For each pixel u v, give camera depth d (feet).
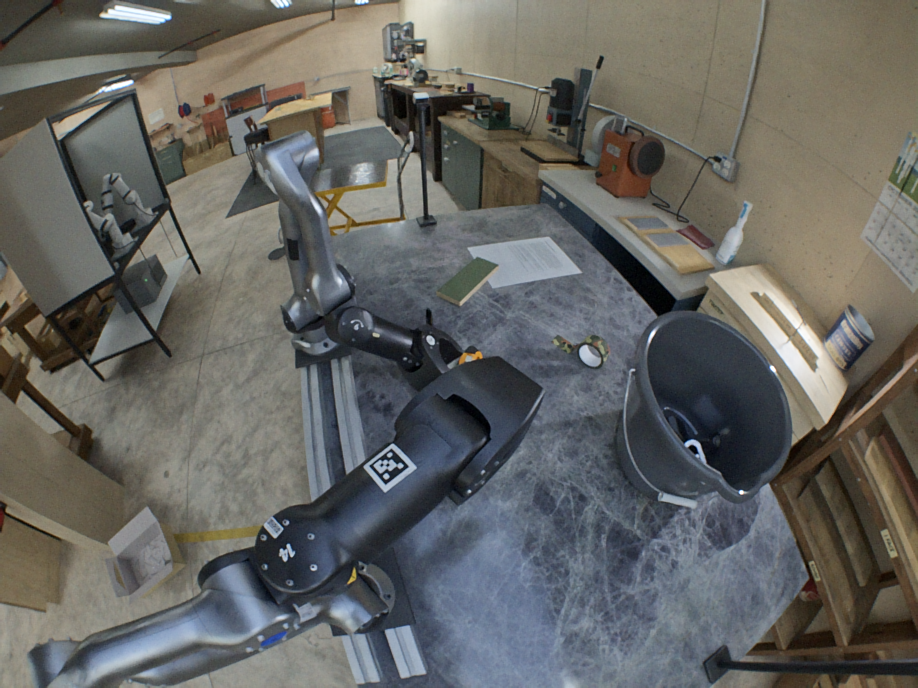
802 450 2.431
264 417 5.197
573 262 3.335
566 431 2.135
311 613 0.890
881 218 1.171
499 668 1.203
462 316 2.810
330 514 0.684
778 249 2.818
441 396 0.918
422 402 0.882
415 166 12.276
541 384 2.378
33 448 1.925
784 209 2.517
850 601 0.988
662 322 1.670
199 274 8.090
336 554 0.627
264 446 4.851
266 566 0.571
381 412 2.239
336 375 2.268
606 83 4.586
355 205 10.033
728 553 1.440
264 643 0.508
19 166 1.461
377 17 14.508
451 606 1.454
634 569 1.508
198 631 0.418
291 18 12.403
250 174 13.752
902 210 0.874
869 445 1.303
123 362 5.922
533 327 2.732
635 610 1.338
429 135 12.256
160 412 5.102
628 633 1.251
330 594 0.657
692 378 1.973
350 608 0.986
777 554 1.316
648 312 2.874
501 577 1.558
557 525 1.739
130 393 5.337
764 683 1.656
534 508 1.815
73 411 4.807
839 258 1.911
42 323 7.328
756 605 1.127
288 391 5.551
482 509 1.823
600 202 4.163
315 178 6.723
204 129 15.882
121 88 9.461
